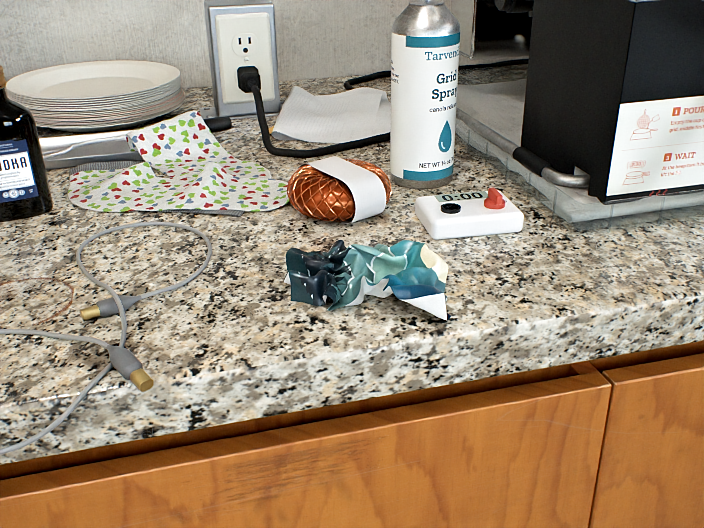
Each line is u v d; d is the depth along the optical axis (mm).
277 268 608
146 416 480
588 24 687
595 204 698
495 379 617
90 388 463
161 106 961
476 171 807
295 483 545
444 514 600
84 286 586
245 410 498
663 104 666
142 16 1111
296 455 534
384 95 1098
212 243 653
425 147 740
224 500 535
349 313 542
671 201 689
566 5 719
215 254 633
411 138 739
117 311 544
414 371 521
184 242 656
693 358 615
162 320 537
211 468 519
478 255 623
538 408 575
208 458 516
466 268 603
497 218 650
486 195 689
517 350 536
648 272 591
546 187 743
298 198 681
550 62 761
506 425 574
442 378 530
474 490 596
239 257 627
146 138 844
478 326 523
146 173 792
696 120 682
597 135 695
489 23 996
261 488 539
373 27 1206
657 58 646
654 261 608
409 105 726
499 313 538
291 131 920
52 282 593
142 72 1072
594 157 705
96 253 639
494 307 546
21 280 597
